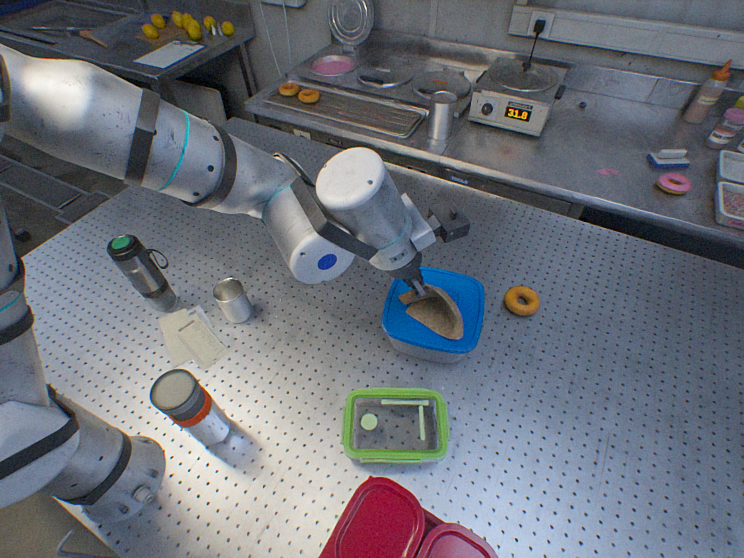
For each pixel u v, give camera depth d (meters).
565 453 0.784
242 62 2.273
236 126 1.629
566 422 0.823
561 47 1.578
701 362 0.902
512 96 1.344
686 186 1.173
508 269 1.095
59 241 1.213
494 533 0.701
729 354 0.913
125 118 0.394
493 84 1.401
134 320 1.016
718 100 1.445
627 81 1.537
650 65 1.482
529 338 0.953
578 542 0.690
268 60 2.321
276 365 0.924
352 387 0.884
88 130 0.378
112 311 1.036
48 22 2.616
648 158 1.306
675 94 1.493
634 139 1.395
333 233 0.503
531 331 0.966
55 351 0.963
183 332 0.987
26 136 0.378
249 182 0.508
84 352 0.959
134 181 0.440
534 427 0.818
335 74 1.736
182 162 0.444
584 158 1.329
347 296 1.049
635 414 0.830
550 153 1.353
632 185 1.230
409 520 0.477
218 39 2.108
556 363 0.909
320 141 1.630
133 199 1.336
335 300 1.041
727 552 0.675
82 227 1.251
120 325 1.007
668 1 1.339
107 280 1.106
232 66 2.489
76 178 2.855
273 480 0.765
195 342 0.967
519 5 1.516
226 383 0.898
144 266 0.903
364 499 0.492
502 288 1.053
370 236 0.549
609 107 1.543
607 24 1.423
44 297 1.072
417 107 1.570
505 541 0.693
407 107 1.554
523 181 1.275
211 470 0.780
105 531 0.718
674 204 1.169
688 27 1.331
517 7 1.517
